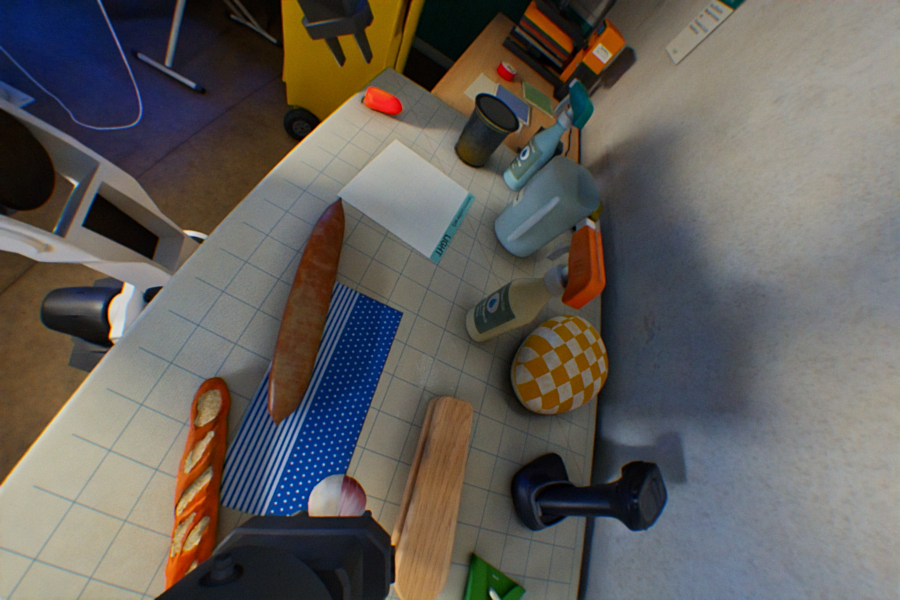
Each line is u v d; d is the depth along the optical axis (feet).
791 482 0.856
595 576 1.292
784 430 0.937
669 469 1.251
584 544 1.431
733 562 0.889
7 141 0.782
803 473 0.838
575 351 1.376
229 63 4.832
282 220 1.262
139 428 0.806
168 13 4.627
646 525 0.883
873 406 0.753
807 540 0.756
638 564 1.159
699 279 1.544
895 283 0.808
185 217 3.652
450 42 7.349
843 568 0.664
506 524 1.211
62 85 3.424
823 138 1.182
